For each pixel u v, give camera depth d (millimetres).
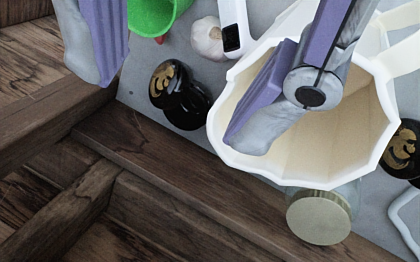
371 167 303
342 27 56
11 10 884
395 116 279
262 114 83
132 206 562
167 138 615
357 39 61
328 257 539
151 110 636
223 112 363
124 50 103
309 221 417
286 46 80
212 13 510
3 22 881
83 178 524
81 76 100
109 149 549
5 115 468
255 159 365
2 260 400
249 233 527
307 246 541
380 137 293
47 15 1016
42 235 438
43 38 921
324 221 409
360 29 58
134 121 618
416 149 438
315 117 455
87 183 520
